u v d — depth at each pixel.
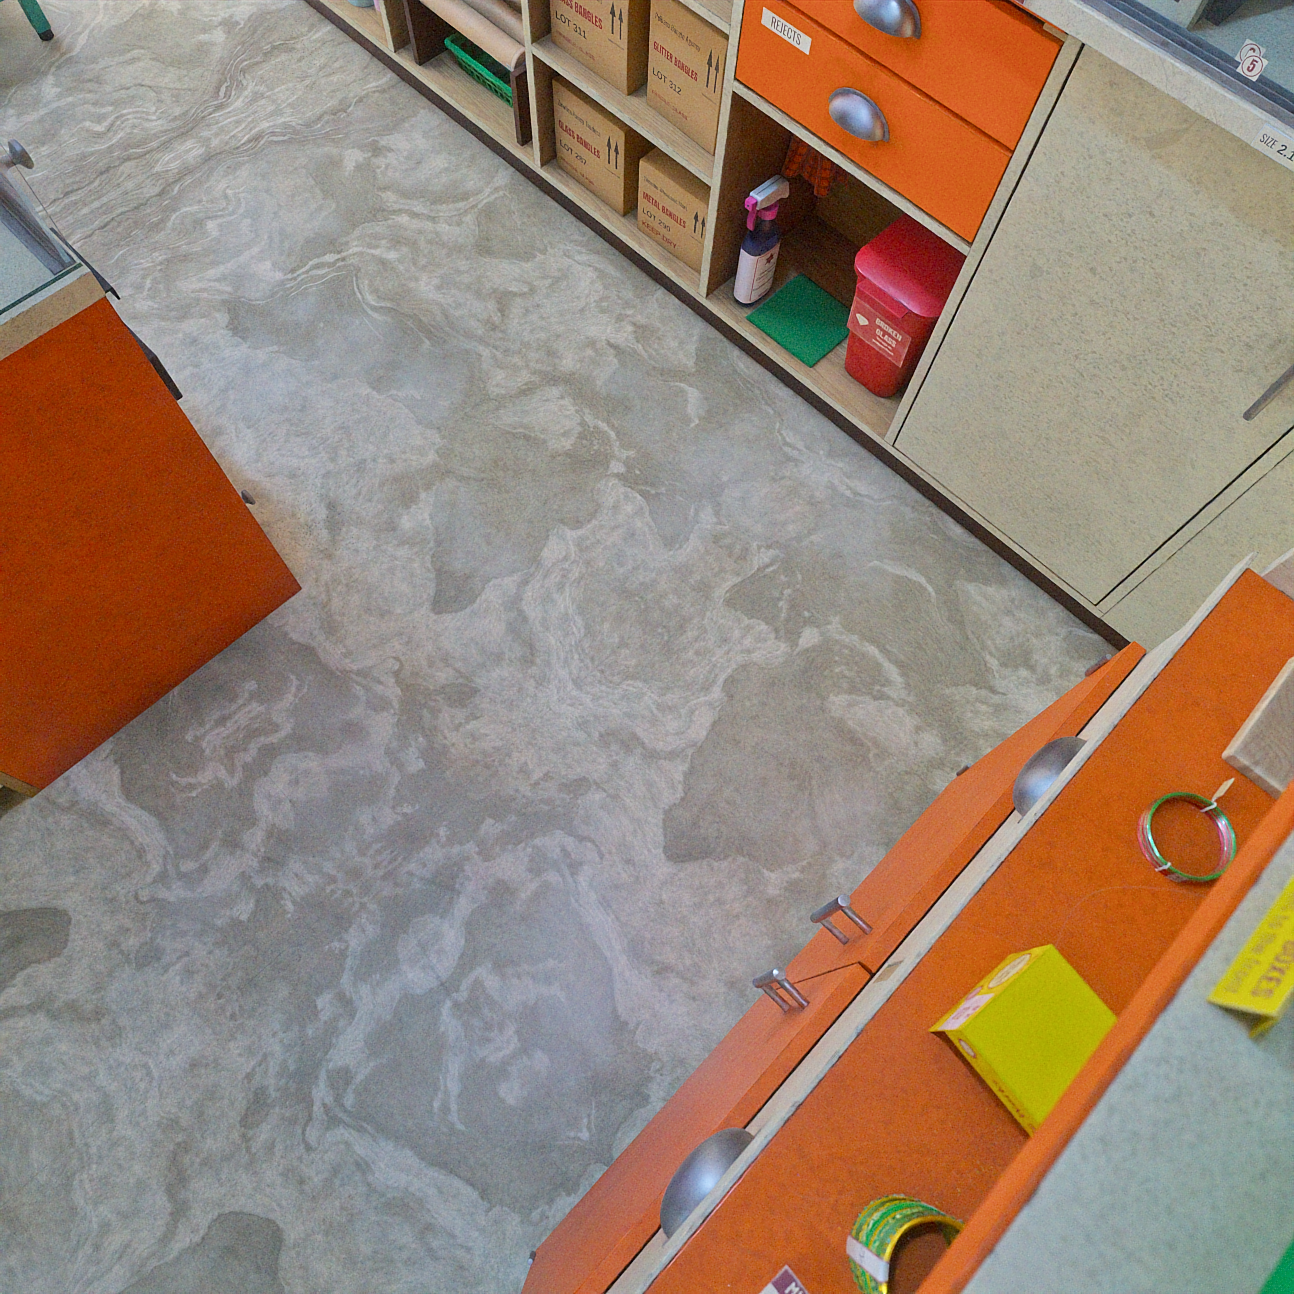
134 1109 1.344
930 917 0.817
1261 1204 0.329
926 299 1.489
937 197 1.283
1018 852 0.686
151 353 1.268
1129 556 1.463
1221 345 1.131
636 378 1.862
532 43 1.692
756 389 1.863
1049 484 1.485
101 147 2.041
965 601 1.702
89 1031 1.381
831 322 1.801
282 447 1.771
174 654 1.522
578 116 1.774
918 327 1.531
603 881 1.490
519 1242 1.300
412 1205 1.312
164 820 1.500
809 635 1.665
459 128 2.103
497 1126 1.354
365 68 2.164
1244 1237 0.325
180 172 2.023
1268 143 0.914
